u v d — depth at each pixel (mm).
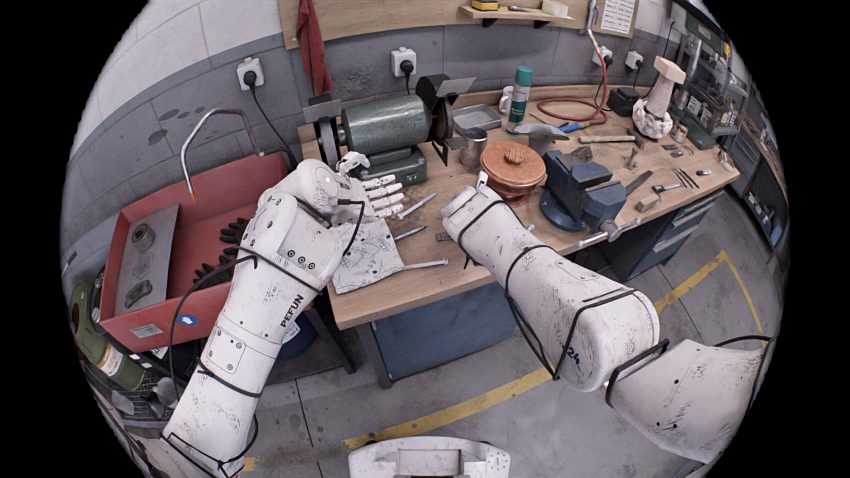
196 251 1019
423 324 955
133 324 663
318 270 363
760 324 1468
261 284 307
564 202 837
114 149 737
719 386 135
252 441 300
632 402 206
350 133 765
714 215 2172
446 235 822
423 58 1024
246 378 289
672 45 1233
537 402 1388
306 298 347
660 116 1068
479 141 918
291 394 1393
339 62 935
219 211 1113
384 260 765
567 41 1118
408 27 901
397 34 925
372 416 1354
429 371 1493
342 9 784
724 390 128
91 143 632
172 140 866
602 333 249
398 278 757
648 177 1006
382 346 982
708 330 1535
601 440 1238
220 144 973
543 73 1222
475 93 1174
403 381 1461
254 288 306
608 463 1156
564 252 831
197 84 776
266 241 308
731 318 1561
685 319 1603
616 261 1620
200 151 953
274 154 1040
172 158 913
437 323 987
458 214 533
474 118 1162
